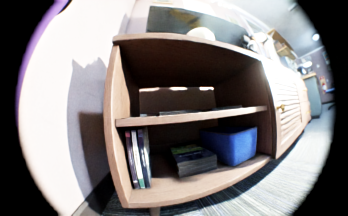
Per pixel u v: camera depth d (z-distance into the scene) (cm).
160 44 22.9
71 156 16.1
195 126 65.4
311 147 24.4
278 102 26.4
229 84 49.4
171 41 22.2
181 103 65.9
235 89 45.3
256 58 28.5
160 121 20.1
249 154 28.4
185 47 24.9
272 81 27.2
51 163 8.9
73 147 17.9
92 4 17.6
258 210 13.7
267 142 27.3
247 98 38.1
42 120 9.1
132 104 36.5
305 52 165.1
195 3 93.3
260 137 30.9
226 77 48.5
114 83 19.0
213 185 19.8
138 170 21.0
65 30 11.8
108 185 28.5
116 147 17.3
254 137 29.6
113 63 18.7
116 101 20.1
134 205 14.5
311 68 165.4
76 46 18.4
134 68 33.0
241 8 119.0
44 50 7.6
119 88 22.3
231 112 24.0
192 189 19.6
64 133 15.5
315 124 47.1
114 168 15.5
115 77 19.5
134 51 24.0
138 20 70.6
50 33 7.5
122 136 22.0
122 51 22.8
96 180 23.5
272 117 26.2
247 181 30.7
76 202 10.4
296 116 33.2
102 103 39.7
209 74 44.4
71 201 9.1
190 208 23.6
